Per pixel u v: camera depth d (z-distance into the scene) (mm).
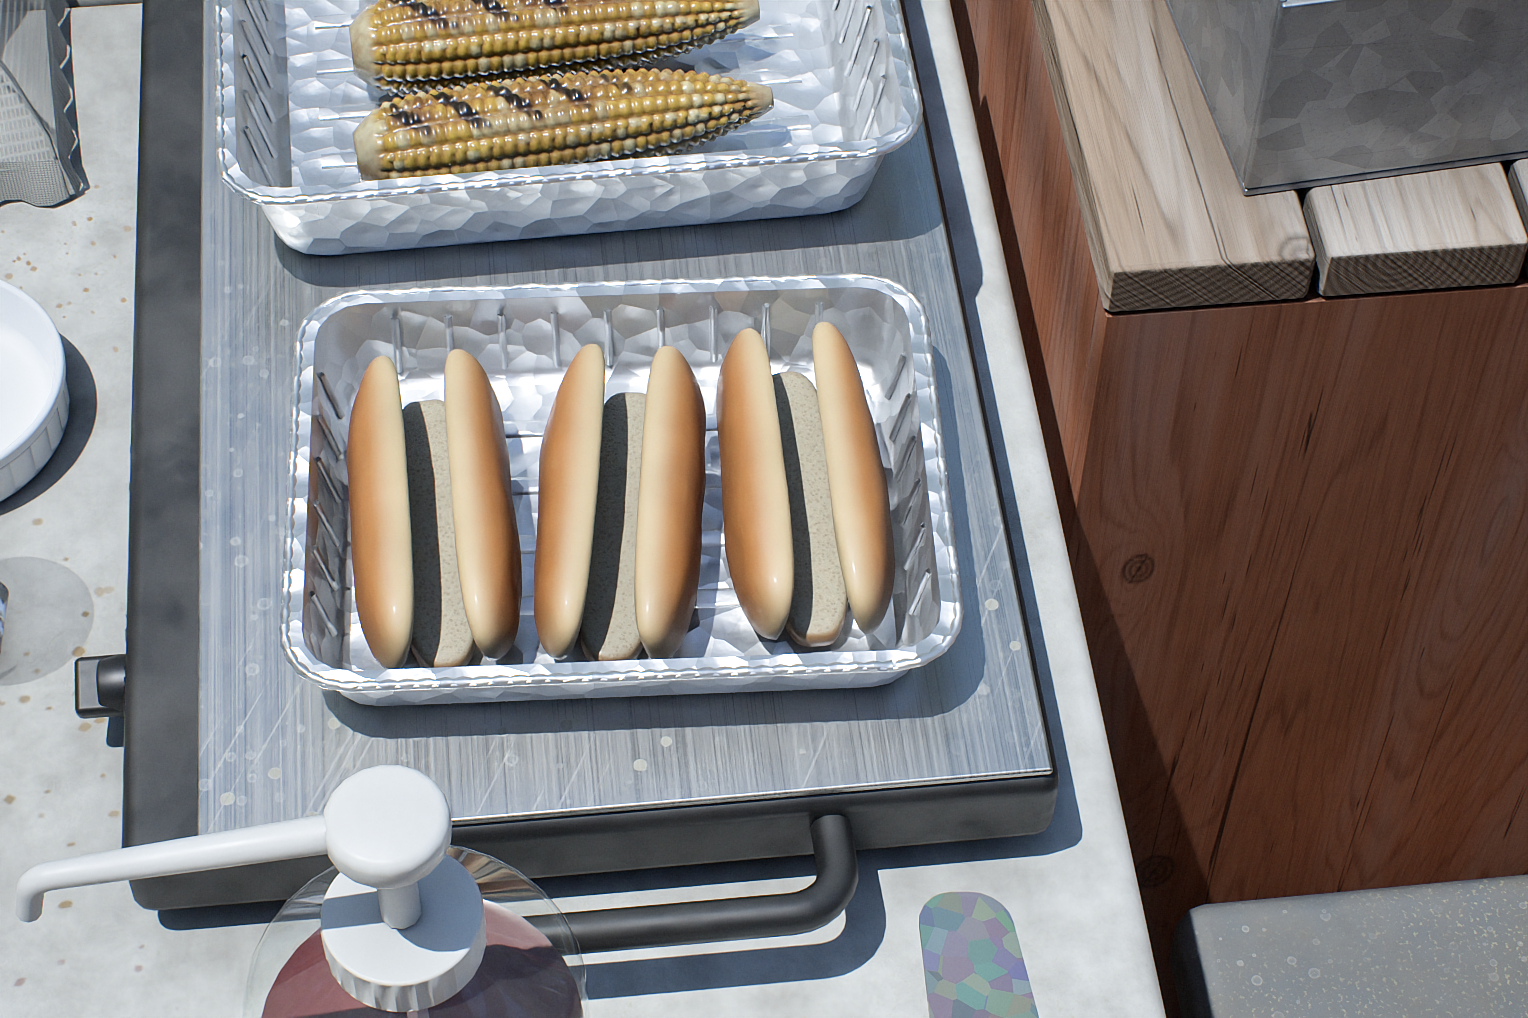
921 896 1180
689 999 1151
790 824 1149
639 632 1137
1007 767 1146
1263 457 1422
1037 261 1488
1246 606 1521
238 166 1250
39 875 871
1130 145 1349
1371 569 1507
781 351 1261
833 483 1172
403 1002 918
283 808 1130
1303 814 1694
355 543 1165
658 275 1297
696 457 1189
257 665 1169
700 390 1222
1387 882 1769
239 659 1171
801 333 1255
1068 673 1246
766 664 1125
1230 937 1499
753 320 1249
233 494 1220
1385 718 1622
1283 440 1413
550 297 1235
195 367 1266
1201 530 1464
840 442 1183
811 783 1140
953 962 891
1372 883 1768
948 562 1155
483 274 1295
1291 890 1764
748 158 1257
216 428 1241
